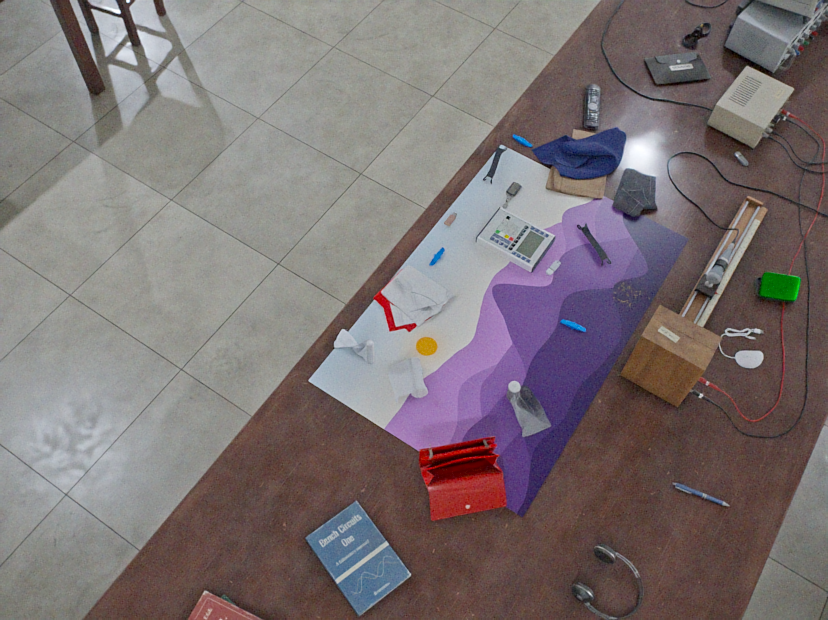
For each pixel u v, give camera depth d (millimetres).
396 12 4249
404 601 1861
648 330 1997
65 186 3583
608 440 2083
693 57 2797
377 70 4020
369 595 1853
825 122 2696
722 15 2963
